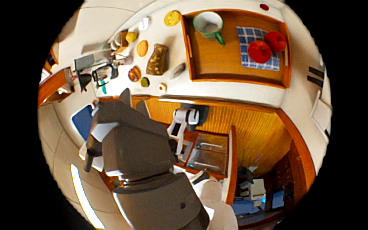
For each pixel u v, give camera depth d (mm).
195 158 1133
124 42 313
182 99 380
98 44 259
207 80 280
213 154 1147
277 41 75
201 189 157
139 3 111
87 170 101
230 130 1404
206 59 272
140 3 114
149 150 72
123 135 53
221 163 989
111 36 274
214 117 1427
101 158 185
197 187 203
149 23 239
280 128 912
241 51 196
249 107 272
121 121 56
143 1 107
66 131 440
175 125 826
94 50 292
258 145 1314
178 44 280
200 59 280
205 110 1233
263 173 1737
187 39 219
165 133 123
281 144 1002
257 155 1453
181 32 245
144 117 93
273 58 141
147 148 71
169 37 271
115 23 173
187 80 354
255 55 143
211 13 116
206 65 285
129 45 346
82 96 853
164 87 398
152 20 232
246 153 1559
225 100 334
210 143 1342
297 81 93
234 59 231
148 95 492
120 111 59
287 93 164
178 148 684
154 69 296
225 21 160
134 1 87
